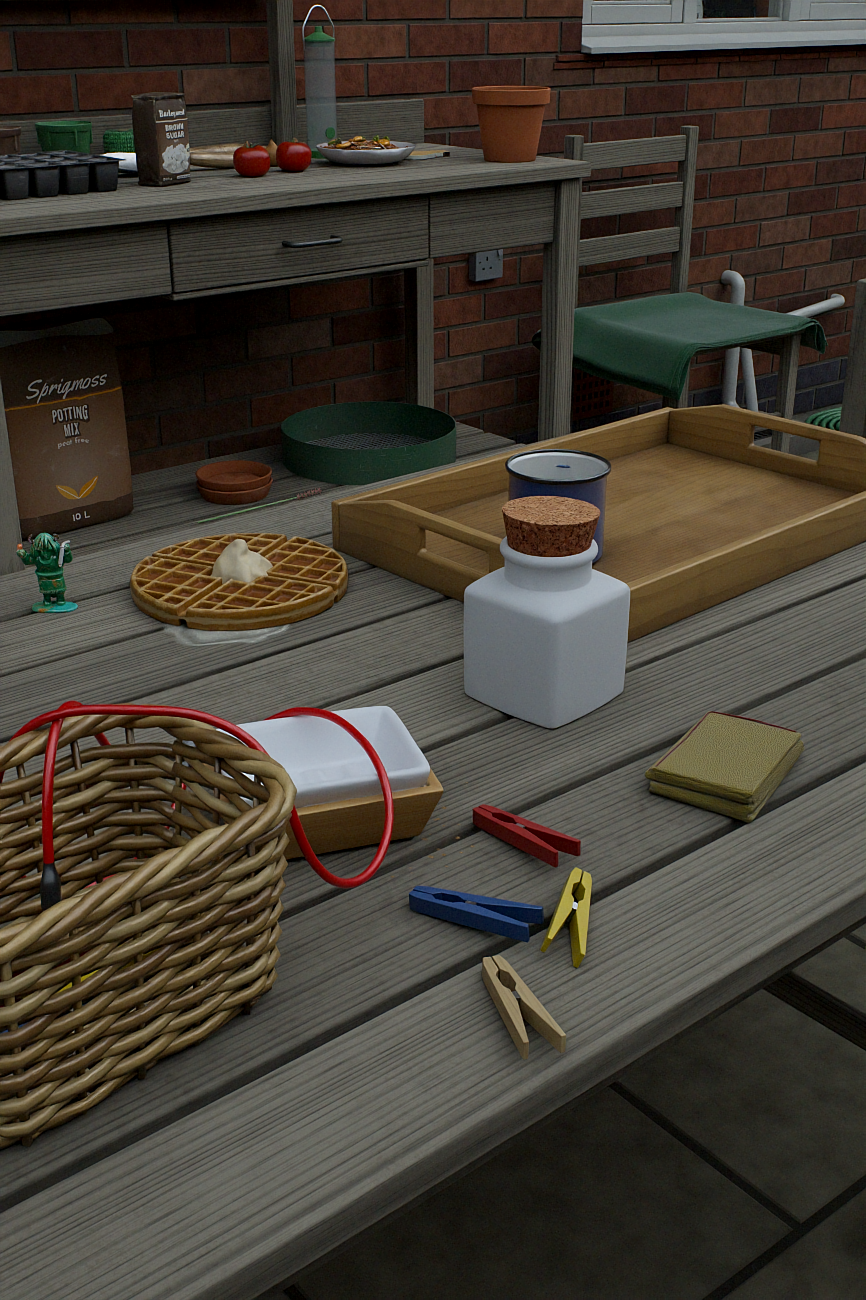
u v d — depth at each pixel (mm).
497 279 3447
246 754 671
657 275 3784
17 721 955
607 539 1246
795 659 1041
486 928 731
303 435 3110
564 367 2923
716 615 1115
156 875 585
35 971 558
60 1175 594
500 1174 1554
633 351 3264
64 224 2152
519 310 3524
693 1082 1685
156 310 2912
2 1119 587
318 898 773
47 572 1113
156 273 2305
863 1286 1417
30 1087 587
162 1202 573
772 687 999
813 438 1377
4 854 688
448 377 3452
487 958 702
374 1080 638
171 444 3041
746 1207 1510
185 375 3007
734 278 3913
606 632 946
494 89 2809
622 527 1274
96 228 2217
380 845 758
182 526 2637
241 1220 565
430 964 714
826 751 914
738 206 3892
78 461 2573
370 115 3036
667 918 749
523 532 917
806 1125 1621
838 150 4076
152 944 601
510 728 944
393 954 721
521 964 714
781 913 753
